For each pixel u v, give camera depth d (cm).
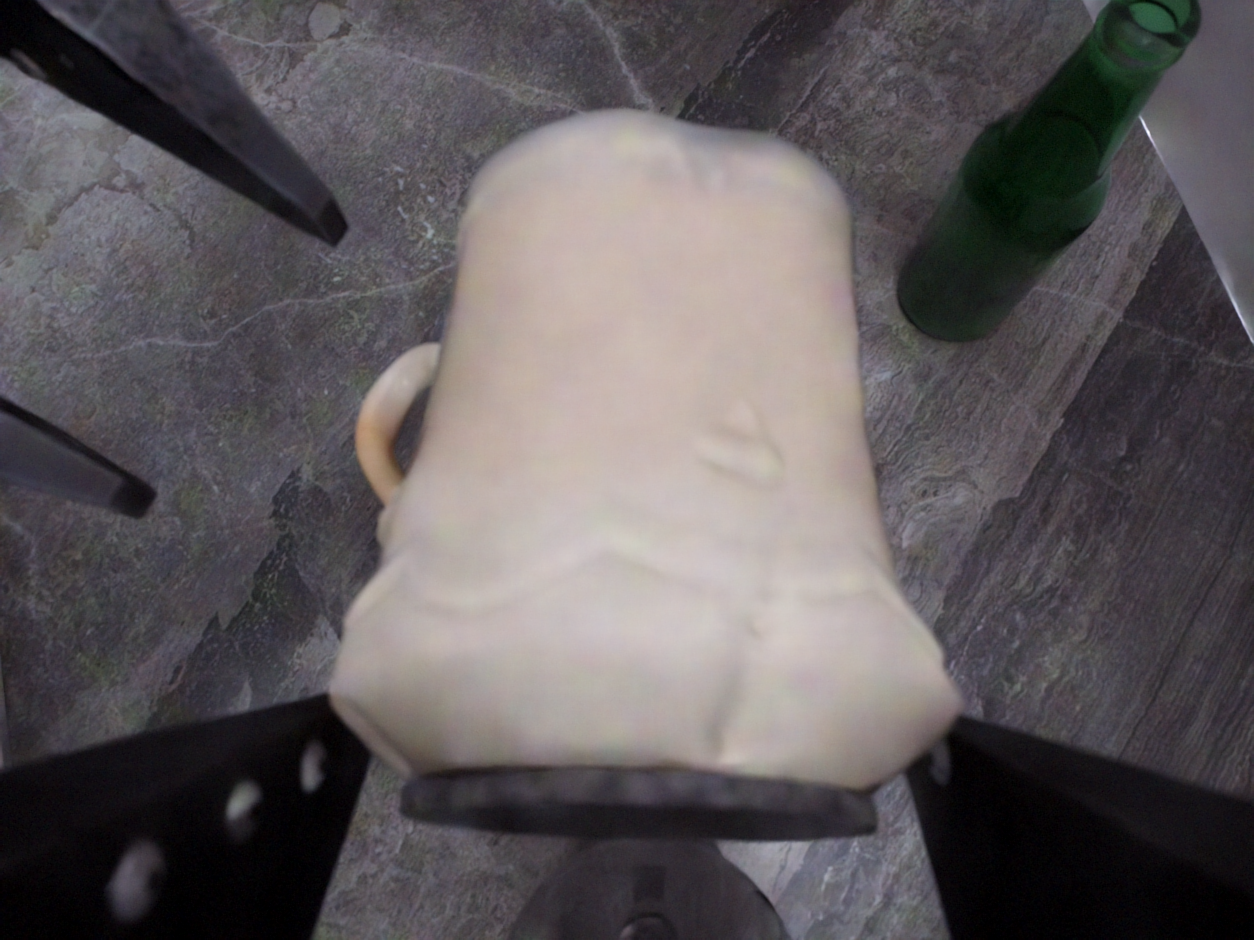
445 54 50.2
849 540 11.0
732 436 10.7
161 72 13.6
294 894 11.5
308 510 44.0
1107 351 44.9
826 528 10.8
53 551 43.8
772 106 48.8
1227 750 40.2
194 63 13.8
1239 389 44.2
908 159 47.8
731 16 50.3
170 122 14.5
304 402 45.4
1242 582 41.9
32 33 14.3
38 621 43.0
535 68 49.8
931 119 48.4
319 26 50.9
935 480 43.5
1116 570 42.2
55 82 16.2
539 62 49.9
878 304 45.8
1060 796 9.2
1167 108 46.0
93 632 42.8
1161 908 7.4
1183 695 40.8
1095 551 42.5
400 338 46.1
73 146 49.4
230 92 14.1
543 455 11.0
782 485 10.8
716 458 10.6
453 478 11.6
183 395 45.6
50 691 42.2
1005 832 10.6
